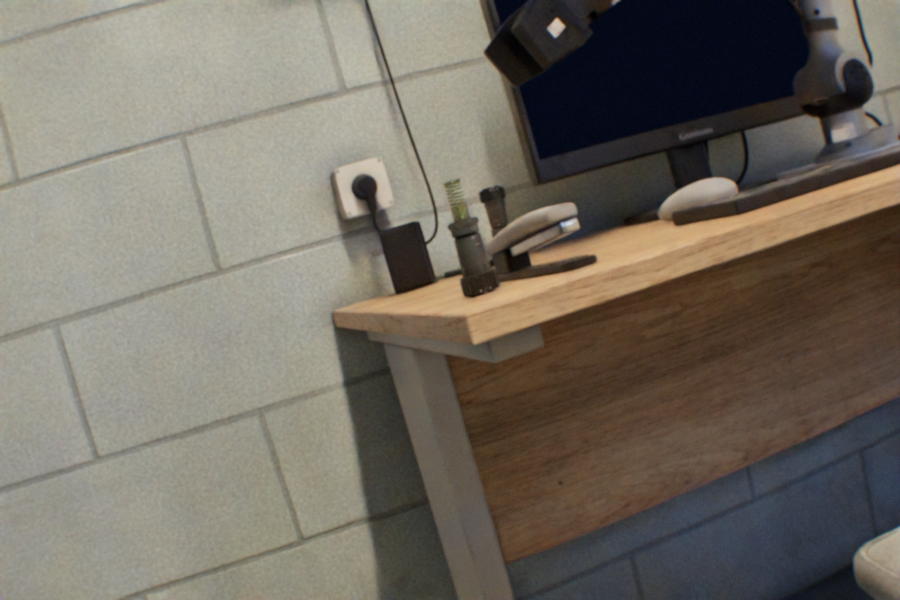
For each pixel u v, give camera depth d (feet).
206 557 4.441
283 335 4.543
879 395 4.818
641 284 2.431
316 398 4.583
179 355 4.416
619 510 4.414
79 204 4.294
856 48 5.424
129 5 4.348
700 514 5.120
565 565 4.913
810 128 5.321
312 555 4.573
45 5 4.241
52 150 4.259
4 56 4.193
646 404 4.449
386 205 4.493
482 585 3.763
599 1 3.676
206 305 4.450
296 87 4.559
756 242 2.523
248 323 4.501
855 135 3.883
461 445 3.738
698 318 4.521
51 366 4.259
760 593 5.230
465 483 3.742
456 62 4.766
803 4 3.932
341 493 4.612
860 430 5.411
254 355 4.507
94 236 4.313
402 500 4.690
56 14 4.256
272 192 4.531
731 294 4.570
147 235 4.378
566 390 4.344
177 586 4.403
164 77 4.395
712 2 4.365
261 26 4.514
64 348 4.276
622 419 4.416
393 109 4.683
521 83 3.807
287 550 4.542
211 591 4.445
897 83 5.508
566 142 4.162
